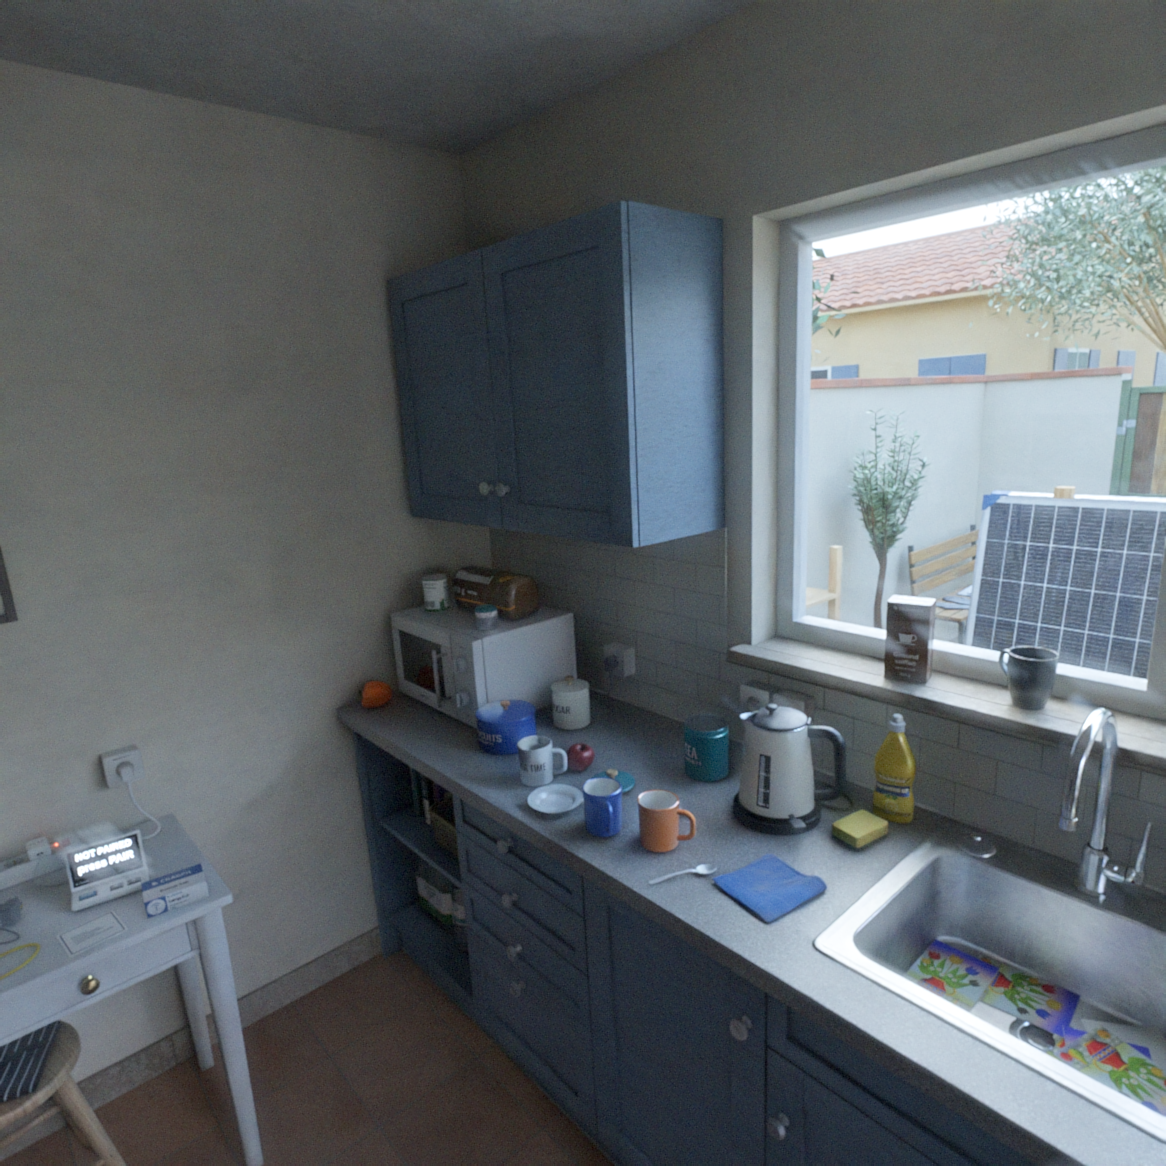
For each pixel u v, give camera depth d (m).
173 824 1.964
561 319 1.685
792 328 1.719
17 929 1.577
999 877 1.361
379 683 2.282
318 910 2.385
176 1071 2.123
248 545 2.083
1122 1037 1.191
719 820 1.572
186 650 2.015
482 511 2.058
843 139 1.451
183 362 1.912
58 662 1.826
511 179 2.184
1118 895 1.275
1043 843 1.420
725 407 1.779
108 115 1.738
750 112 1.585
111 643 1.895
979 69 1.261
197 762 2.075
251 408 2.037
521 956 1.824
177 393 1.913
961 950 1.406
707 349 1.711
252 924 2.247
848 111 1.434
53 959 1.481
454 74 1.784
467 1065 2.092
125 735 1.946
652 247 1.552
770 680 1.827
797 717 1.522
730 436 1.785
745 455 1.763
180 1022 2.146
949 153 1.319
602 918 1.522
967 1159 1.002
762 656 1.773
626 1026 1.548
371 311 2.221
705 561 1.907
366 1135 1.903
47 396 1.737
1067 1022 1.231
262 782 2.205
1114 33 1.123
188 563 1.988
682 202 1.757
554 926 1.683
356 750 2.346
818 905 1.293
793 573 1.846
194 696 2.045
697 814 1.599
